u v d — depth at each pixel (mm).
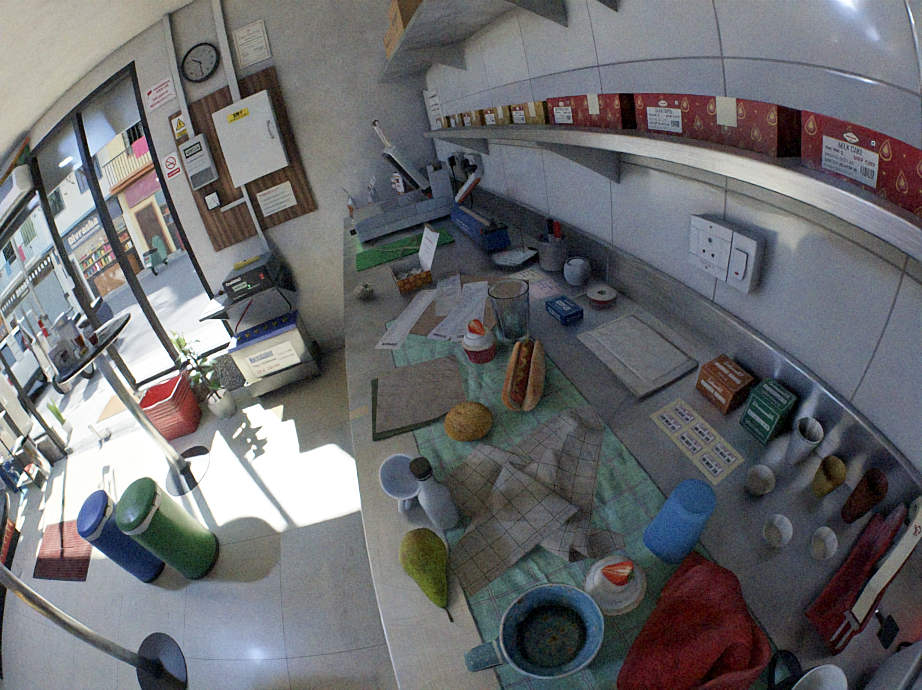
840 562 208
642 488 409
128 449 1962
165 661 714
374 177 1867
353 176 1970
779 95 258
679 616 254
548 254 903
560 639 278
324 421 1923
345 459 1672
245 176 1641
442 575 351
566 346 678
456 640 303
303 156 1809
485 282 944
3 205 798
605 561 312
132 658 566
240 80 1424
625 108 365
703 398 497
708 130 262
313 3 1329
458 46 1070
